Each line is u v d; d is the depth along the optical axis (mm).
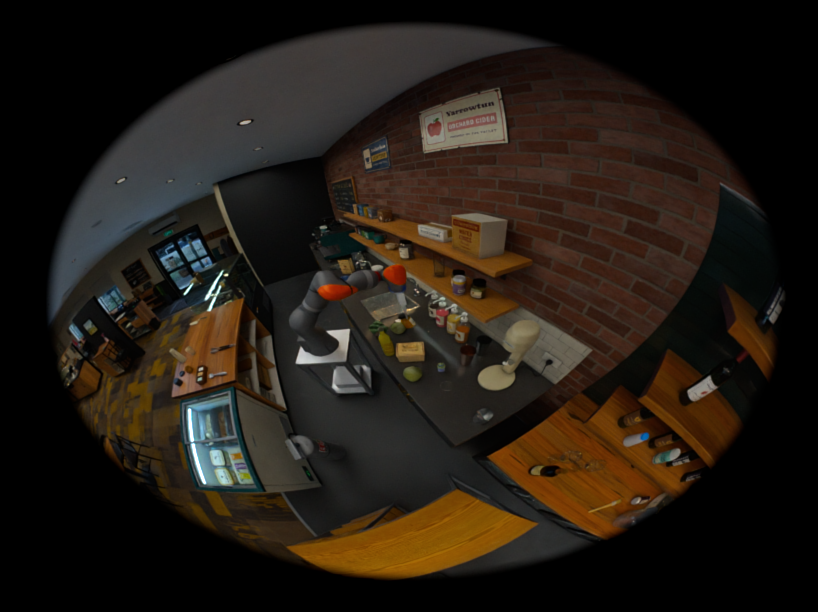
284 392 1936
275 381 1947
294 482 762
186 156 686
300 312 1244
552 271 819
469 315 1549
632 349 579
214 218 3748
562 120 341
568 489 410
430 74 426
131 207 855
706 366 252
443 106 631
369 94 687
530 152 558
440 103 630
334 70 281
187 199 2499
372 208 1709
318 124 1172
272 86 278
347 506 815
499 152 663
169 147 368
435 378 1187
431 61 267
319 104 716
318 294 1121
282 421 1433
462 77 380
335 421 1660
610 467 435
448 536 255
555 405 1093
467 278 1327
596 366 766
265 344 2430
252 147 1279
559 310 870
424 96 639
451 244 1059
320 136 1616
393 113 929
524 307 1064
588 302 721
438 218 1308
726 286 172
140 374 1719
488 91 399
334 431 1559
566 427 762
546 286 881
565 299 817
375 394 1945
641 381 535
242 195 2766
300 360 1408
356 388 1869
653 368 483
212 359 1294
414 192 1360
